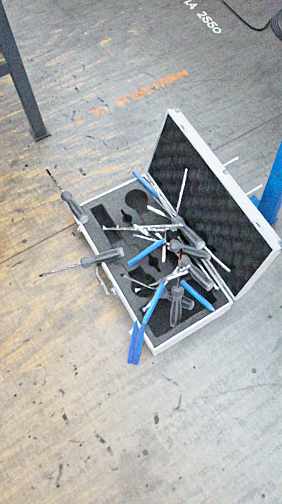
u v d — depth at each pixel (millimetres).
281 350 1091
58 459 950
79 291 1128
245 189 1307
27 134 1349
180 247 1090
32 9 1614
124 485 936
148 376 1042
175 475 950
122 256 1106
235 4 1705
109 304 1117
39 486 925
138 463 956
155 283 1055
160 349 1044
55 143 1340
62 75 1472
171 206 1188
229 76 1521
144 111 1422
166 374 1047
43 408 995
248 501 937
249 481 954
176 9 1668
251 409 1023
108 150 1341
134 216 1175
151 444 975
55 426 979
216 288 1078
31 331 1073
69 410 996
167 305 1109
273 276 1183
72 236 1199
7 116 1376
